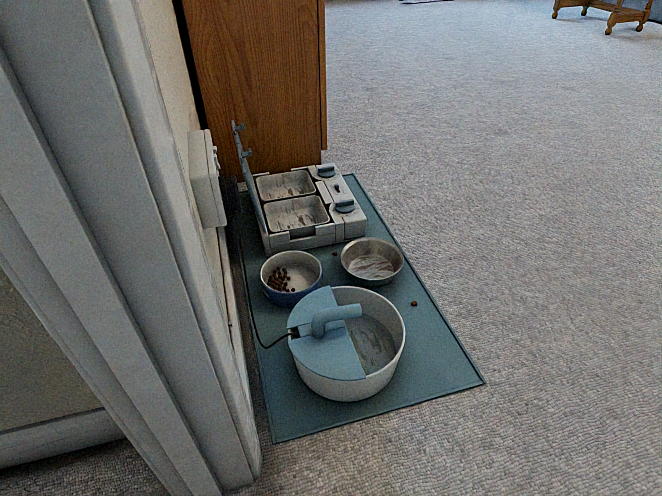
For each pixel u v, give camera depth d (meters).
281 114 1.100
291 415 0.663
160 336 0.348
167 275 0.309
